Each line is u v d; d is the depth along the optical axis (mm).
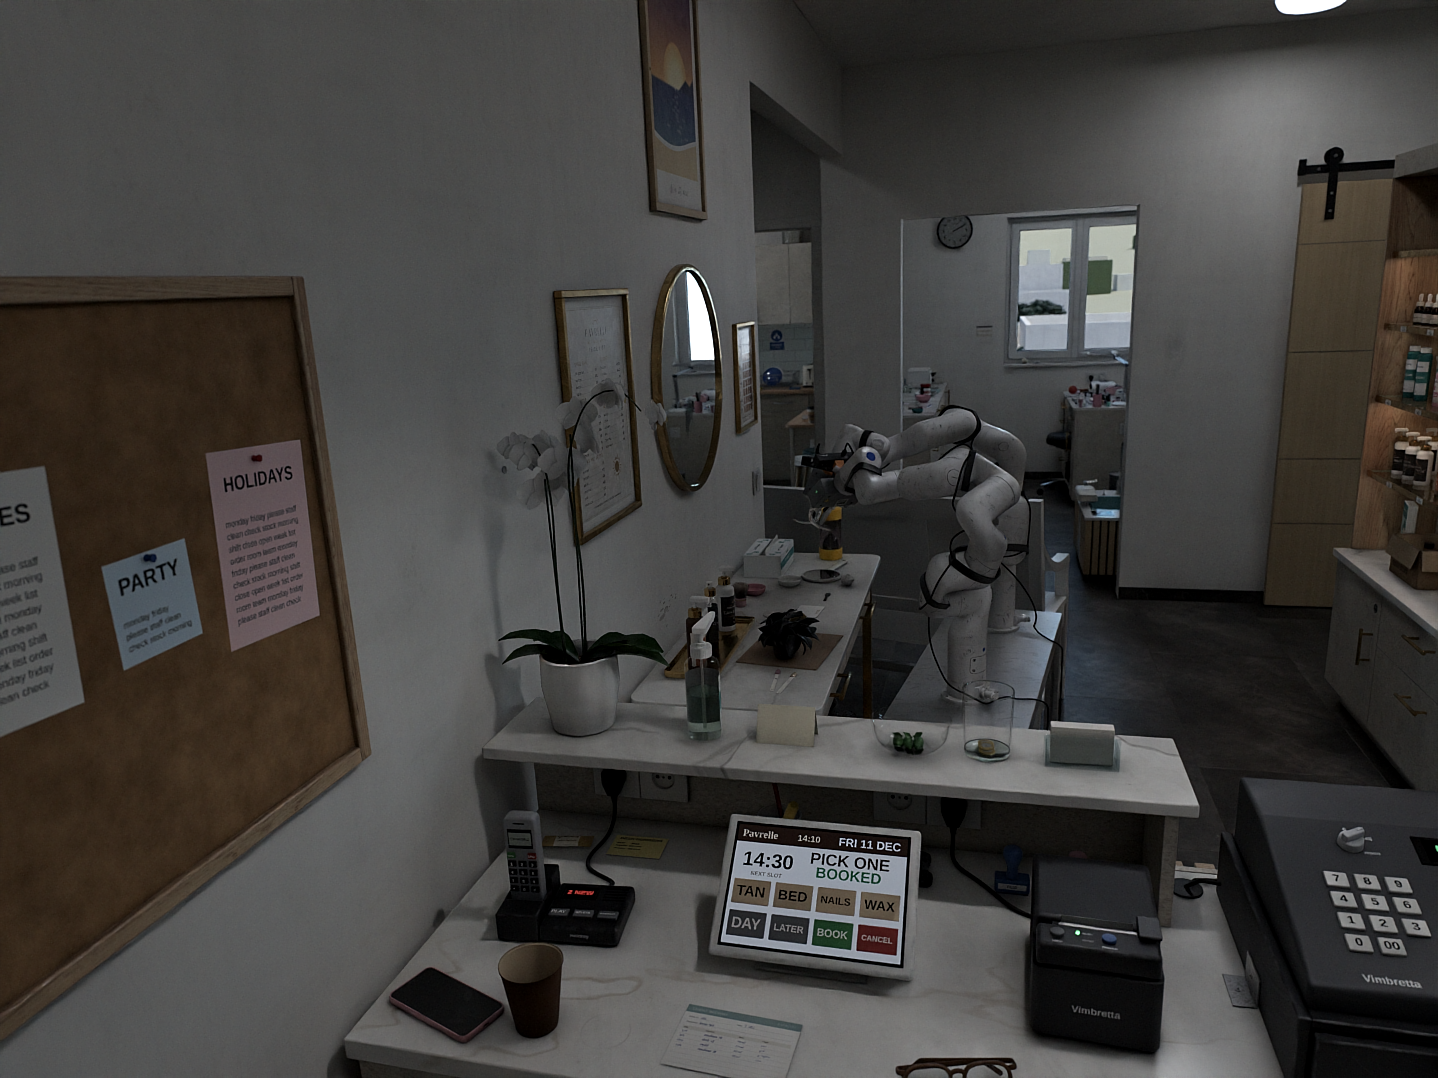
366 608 1319
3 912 821
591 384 2034
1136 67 4951
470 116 1555
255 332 1088
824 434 6203
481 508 1615
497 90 1637
